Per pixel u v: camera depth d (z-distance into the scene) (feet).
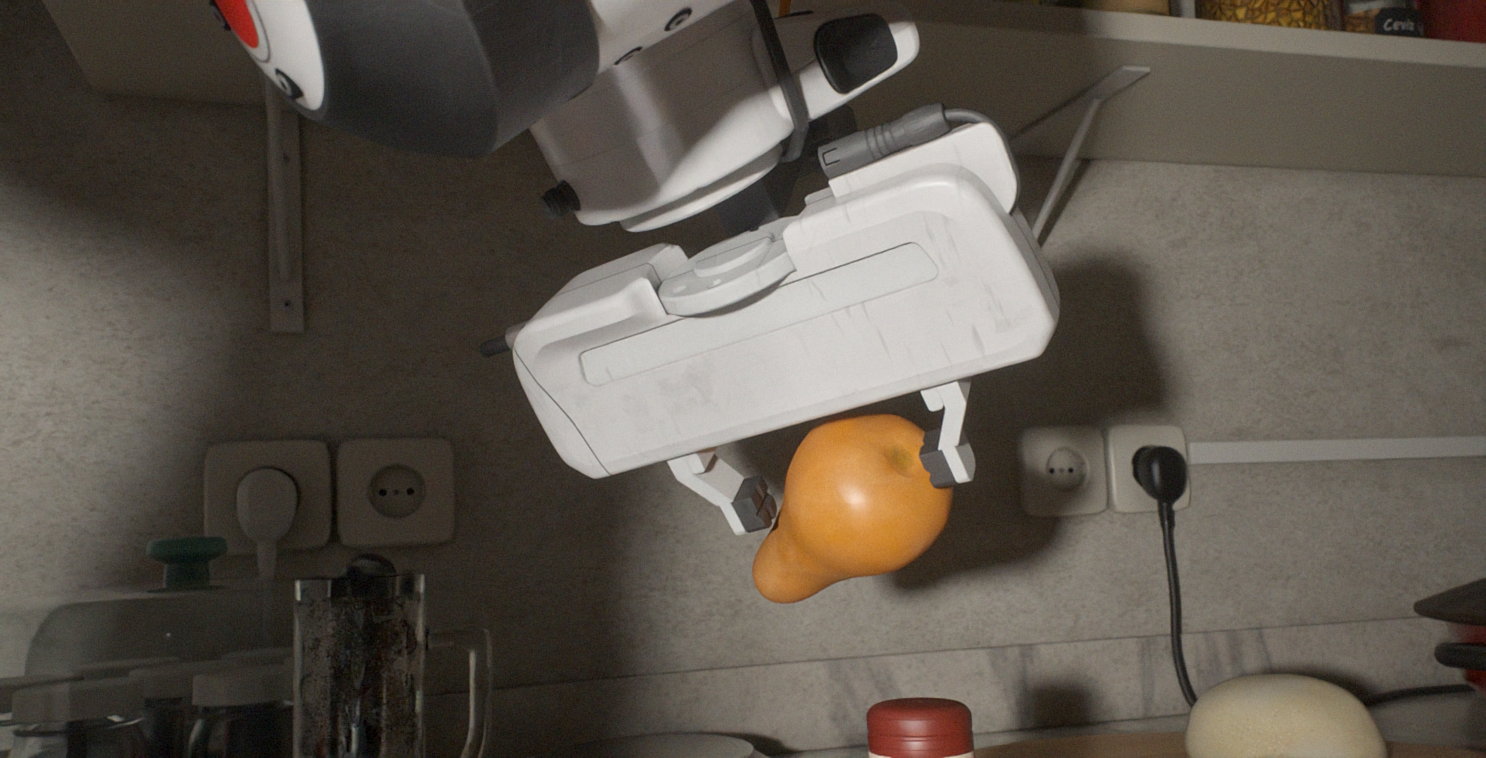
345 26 0.794
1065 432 3.483
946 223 1.272
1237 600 3.648
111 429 2.763
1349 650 3.694
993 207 1.268
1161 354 3.667
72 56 2.828
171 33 2.521
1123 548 3.549
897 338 1.354
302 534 2.817
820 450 1.512
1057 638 3.448
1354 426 3.855
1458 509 3.943
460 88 0.836
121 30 2.500
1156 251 3.703
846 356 1.383
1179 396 3.669
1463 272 4.063
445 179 3.056
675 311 1.385
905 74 2.898
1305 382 3.817
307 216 2.944
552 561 3.029
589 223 1.325
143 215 2.834
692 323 1.425
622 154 1.236
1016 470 3.470
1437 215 4.056
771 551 1.674
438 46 0.805
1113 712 3.423
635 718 3.004
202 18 2.456
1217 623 3.617
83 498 2.730
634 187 1.251
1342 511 3.803
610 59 0.950
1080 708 3.393
